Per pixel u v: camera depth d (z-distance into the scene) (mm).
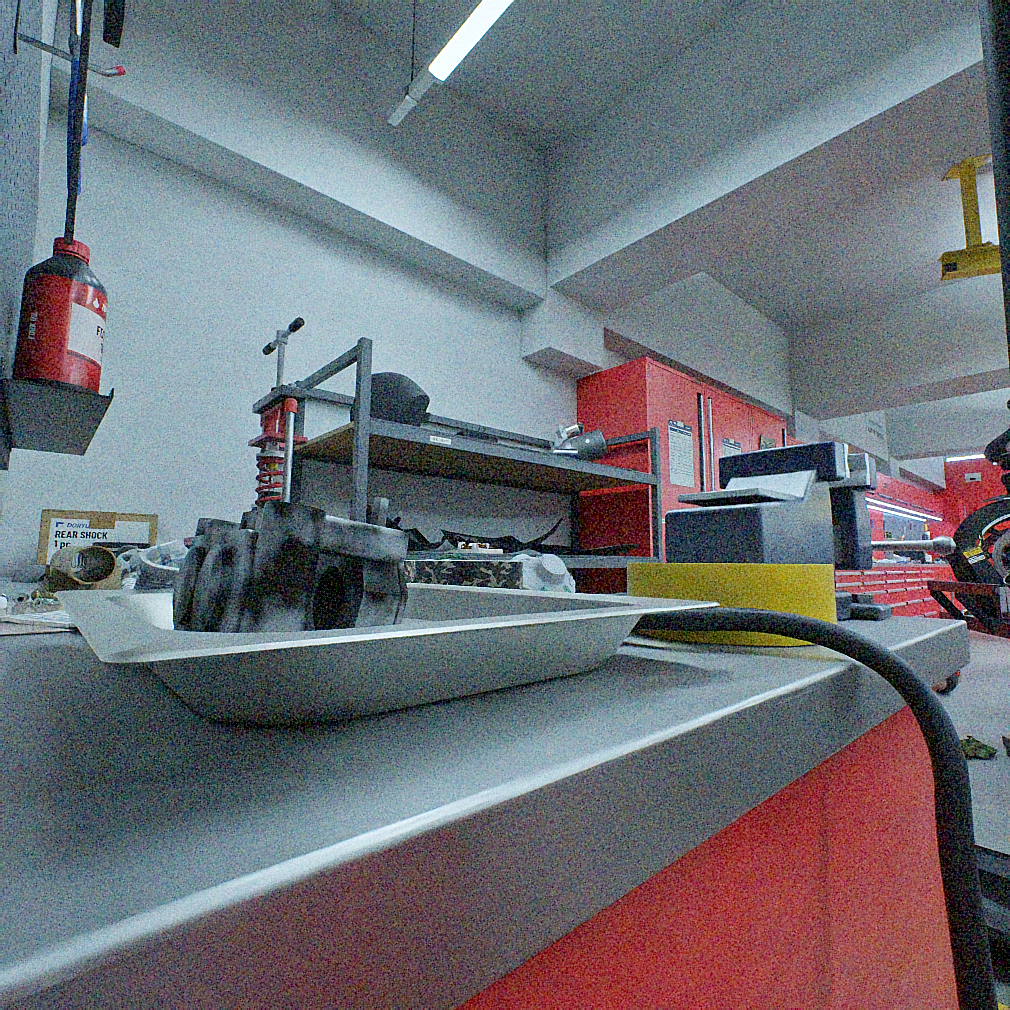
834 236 3517
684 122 2212
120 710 171
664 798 152
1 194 484
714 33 2141
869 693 280
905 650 333
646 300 3392
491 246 2526
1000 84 93
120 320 1686
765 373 4550
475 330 2668
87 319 726
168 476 1739
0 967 64
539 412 2929
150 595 319
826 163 1888
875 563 5242
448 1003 101
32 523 1510
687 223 2227
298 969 84
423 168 2295
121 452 1661
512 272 2606
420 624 156
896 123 1715
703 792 165
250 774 121
